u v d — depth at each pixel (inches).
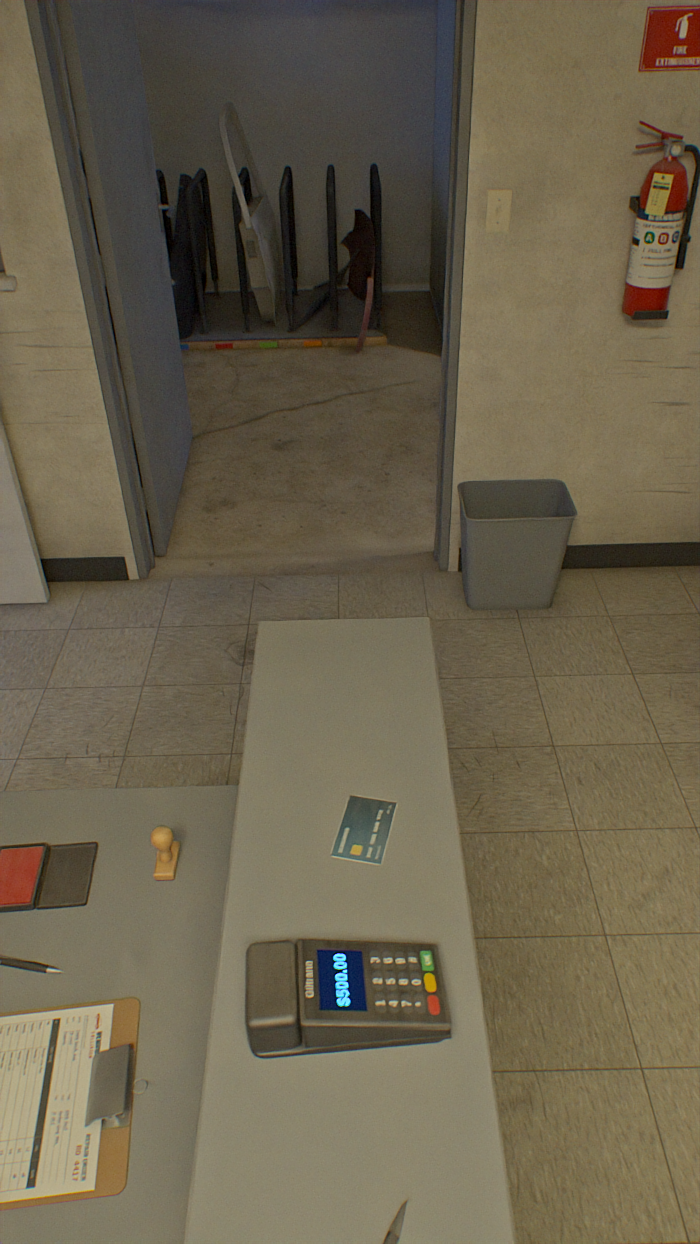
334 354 198.98
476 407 113.32
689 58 90.90
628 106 93.49
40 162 96.03
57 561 126.19
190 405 178.06
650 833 89.50
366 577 127.45
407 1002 29.55
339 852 36.15
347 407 175.50
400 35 201.35
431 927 33.33
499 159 96.35
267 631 48.19
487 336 107.89
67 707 106.66
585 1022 73.91
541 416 114.15
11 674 111.86
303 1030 28.58
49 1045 43.23
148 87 206.85
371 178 211.08
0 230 100.09
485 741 100.46
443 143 194.32
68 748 101.09
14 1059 42.72
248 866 35.76
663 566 127.85
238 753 99.83
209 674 110.97
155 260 135.45
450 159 98.72
